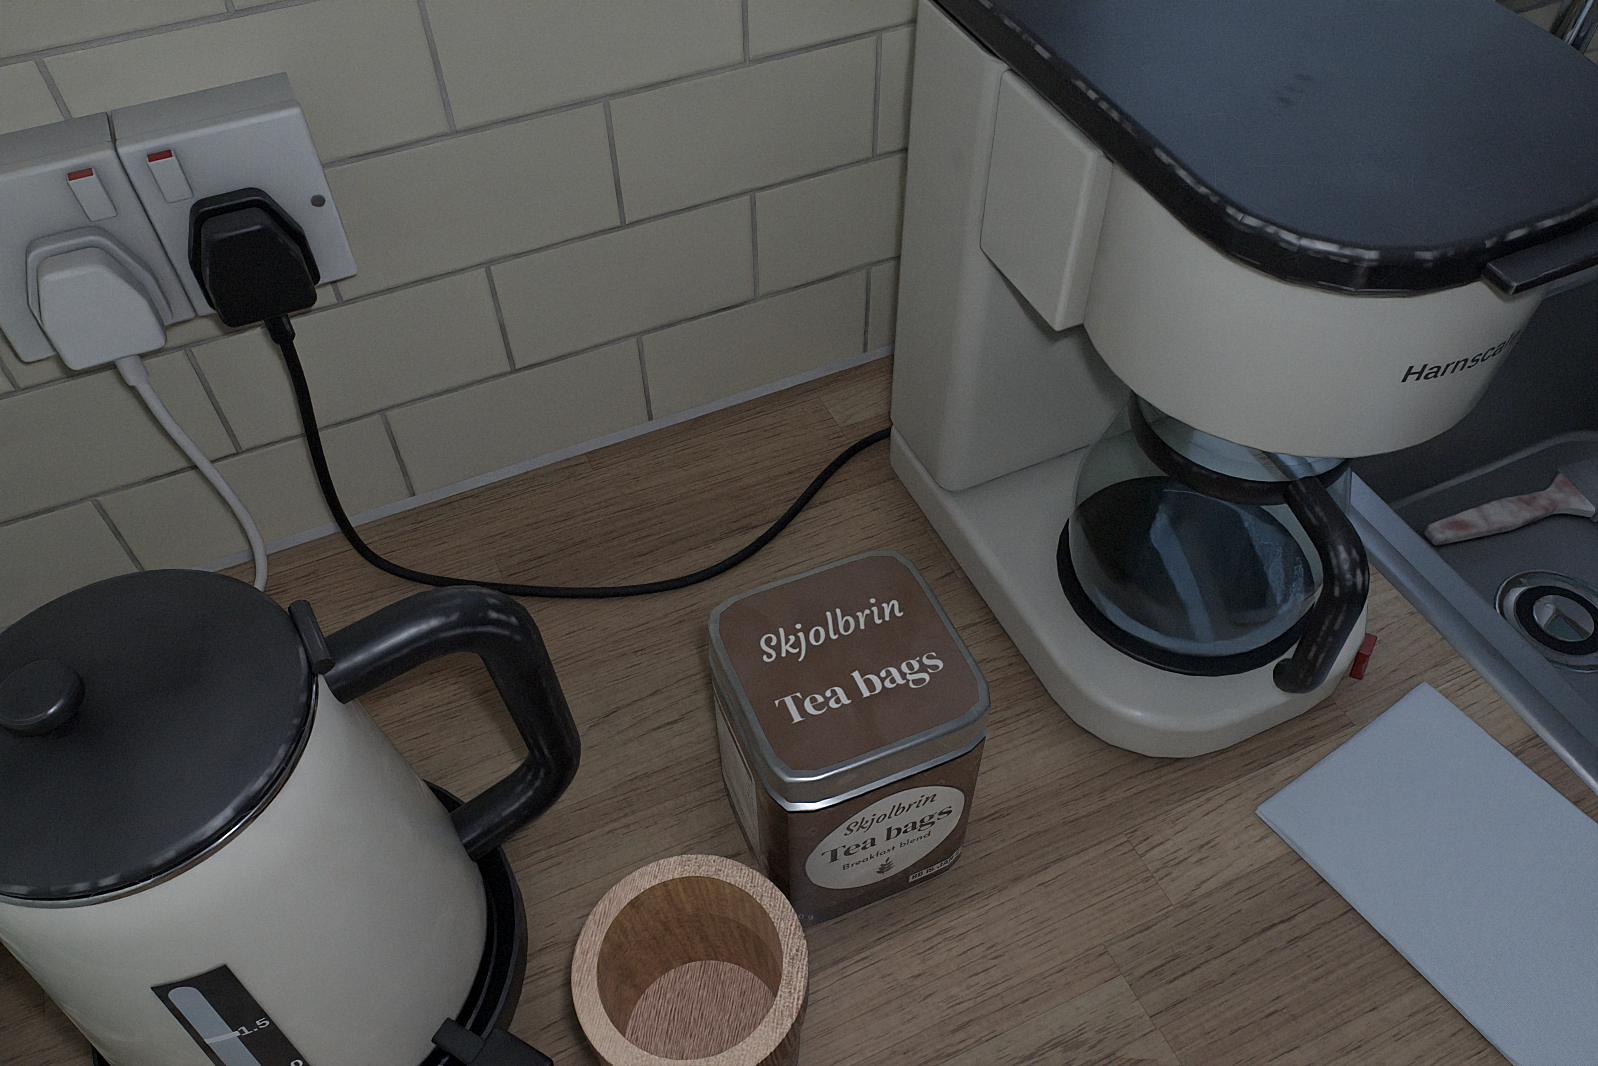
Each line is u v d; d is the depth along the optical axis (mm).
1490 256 377
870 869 535
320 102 540
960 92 511
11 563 641
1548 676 642
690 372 751
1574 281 851
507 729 630
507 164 600
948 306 588
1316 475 517
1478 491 956
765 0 596
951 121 526
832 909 552
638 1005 531
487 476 739
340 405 658
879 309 782
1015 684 645
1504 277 375
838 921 563
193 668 387
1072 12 465
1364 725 627
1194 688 595
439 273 627
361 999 444
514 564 699
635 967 510
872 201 715
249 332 605
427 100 560
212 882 368
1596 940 551
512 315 664
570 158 612
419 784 488
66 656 390
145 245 517
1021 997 540
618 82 594
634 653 659
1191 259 421
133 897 356
